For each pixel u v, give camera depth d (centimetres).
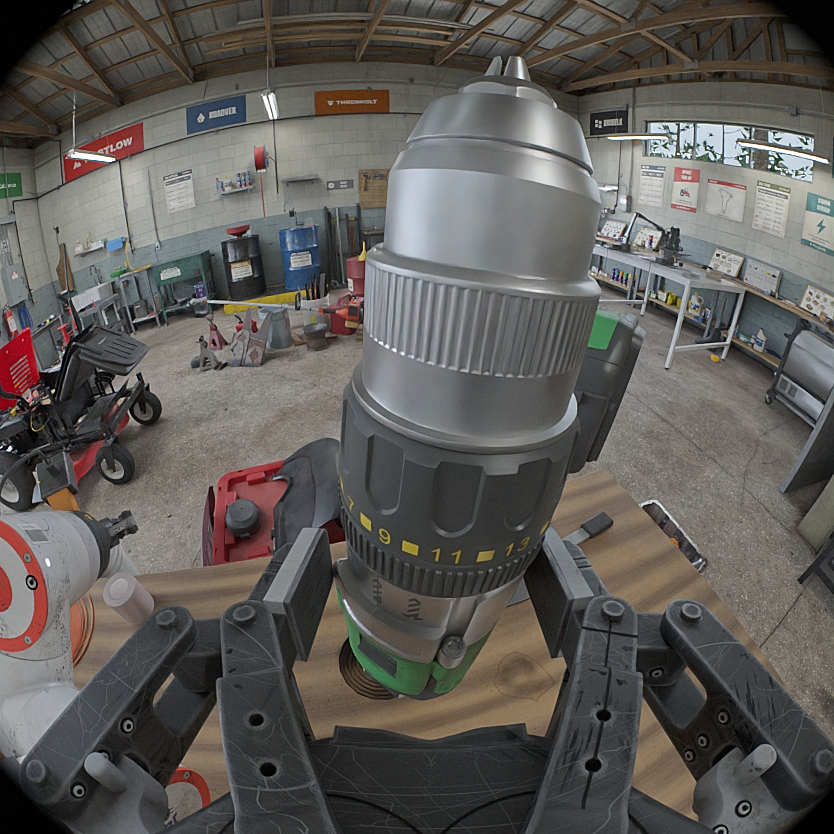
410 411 6.0
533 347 5.1
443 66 390.3
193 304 289.2
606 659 5.3
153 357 331.5
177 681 6.1
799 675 68.2
